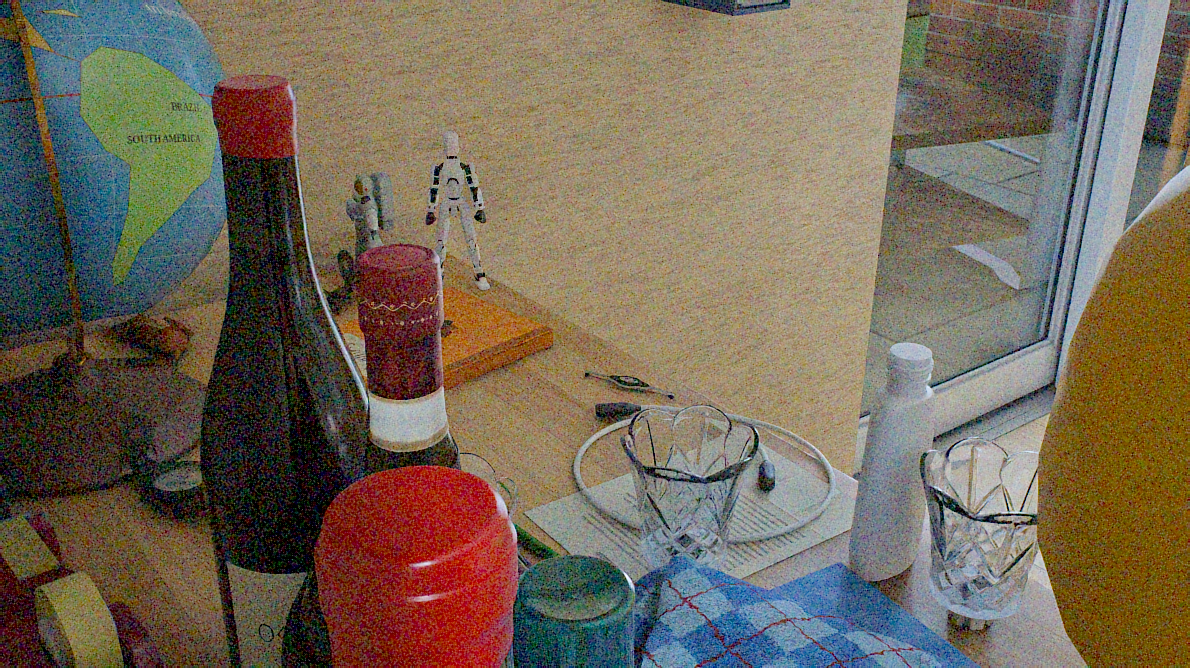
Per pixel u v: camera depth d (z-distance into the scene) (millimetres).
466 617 183
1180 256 157
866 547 651
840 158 1513
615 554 685
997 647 615
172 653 605
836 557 686
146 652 538
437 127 1134
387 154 1111
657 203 1344
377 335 402
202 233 718
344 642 186
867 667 526
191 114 682
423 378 412
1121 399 157
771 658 530
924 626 607
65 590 526
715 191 1395
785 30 1376
